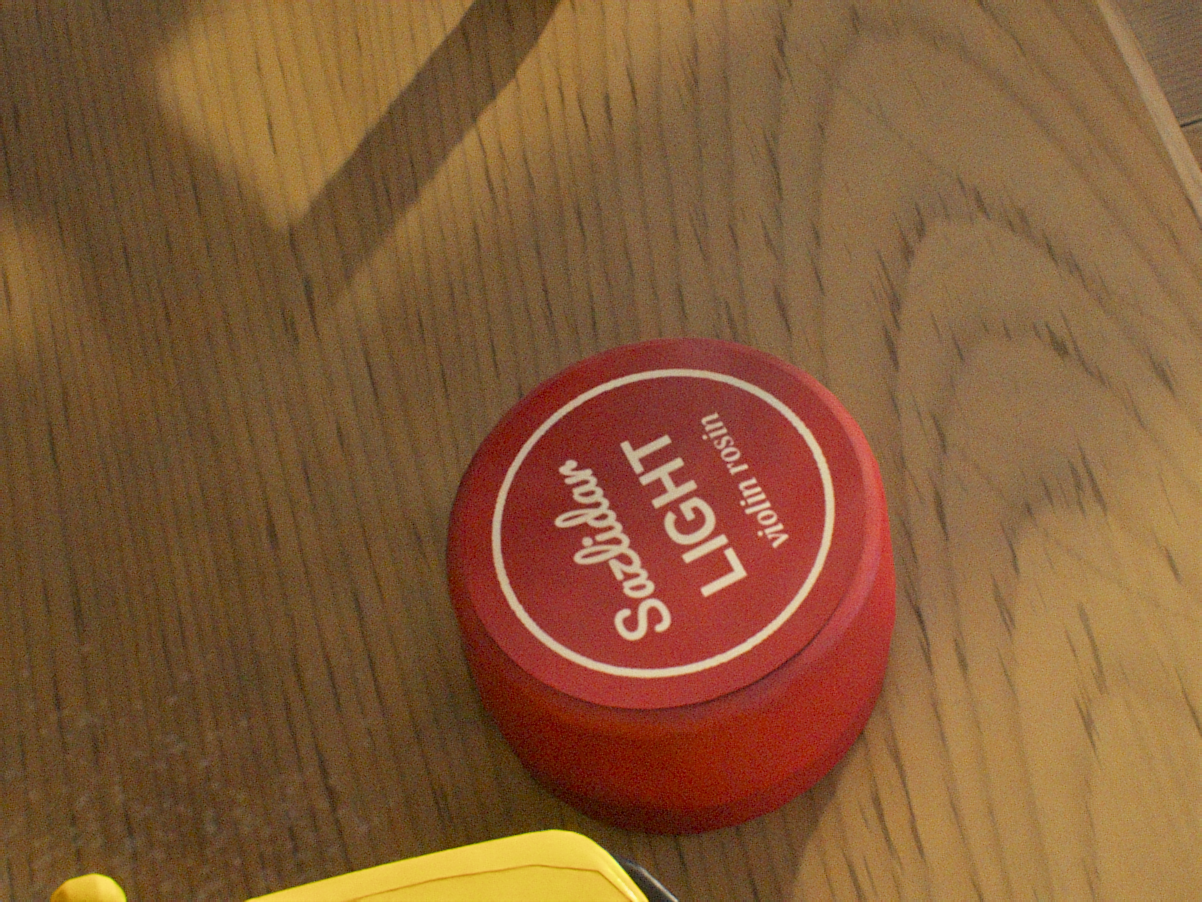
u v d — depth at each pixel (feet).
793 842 1.173
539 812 1.196
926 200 1.335
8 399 1.348
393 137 1.400
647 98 1.390
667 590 1.147
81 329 1.364
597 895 1.052
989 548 1.233
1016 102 1.359
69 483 1.317
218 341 1.349
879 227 1.331
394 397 1.318
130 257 1.383
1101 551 1.225
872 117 1.366
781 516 1.158
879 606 1.155
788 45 1.396
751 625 1.133
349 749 1.224
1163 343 1.276
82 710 1.252
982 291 1.304
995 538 1.235
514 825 1.195
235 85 1.432
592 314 1.327
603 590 1.151
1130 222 1.313
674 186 1.360
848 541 1.147
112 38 1.461
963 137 1.352
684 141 1.373
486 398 1.310
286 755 1.227
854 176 1.348
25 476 1.323
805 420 1.181
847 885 1.160
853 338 1.300
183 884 1.201
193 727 1.240
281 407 1.323
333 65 1.430
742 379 1.195
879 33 1.392
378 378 1.325
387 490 1.291
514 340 1.325
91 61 1.454
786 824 1.178
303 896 1.047
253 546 1.285
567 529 1.169
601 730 1.125
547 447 1.191
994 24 1.386
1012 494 1.246
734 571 1.147
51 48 1.463
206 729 1.239
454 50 1.424
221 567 1.282
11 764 1.243
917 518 1.246
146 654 1.263
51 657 1.269
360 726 1.229
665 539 1.160
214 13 1.460
